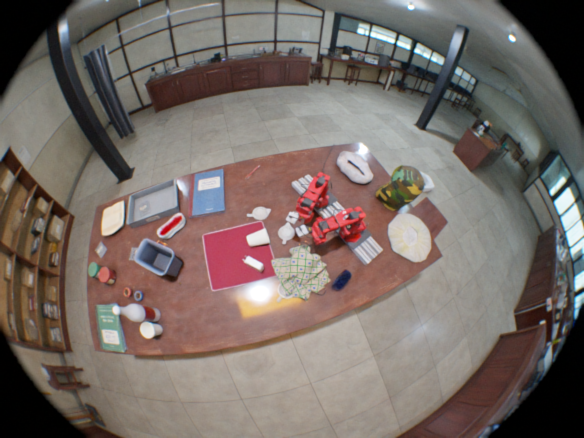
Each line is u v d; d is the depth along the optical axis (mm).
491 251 1722
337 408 909
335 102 3484
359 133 2842
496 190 2520
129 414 513
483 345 992
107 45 1421
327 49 3597
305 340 1296
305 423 820
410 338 1250
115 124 2077
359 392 994
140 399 718
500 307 1224
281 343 1277
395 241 925
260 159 1224
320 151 1298
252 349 1234
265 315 729
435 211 1290
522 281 1347
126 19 1126
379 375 1075
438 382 892
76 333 893
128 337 574
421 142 2957
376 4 1519
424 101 4728
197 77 2949
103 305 612
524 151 3633
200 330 666
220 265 836
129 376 852
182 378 995
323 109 3235
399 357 1155
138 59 2261
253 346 1250
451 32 1347
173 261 735
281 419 849
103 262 766
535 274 1132
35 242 843
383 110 3544
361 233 920
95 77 1200
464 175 2583
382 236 954
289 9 2370
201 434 625
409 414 723
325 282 812
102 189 2036
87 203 1885
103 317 575
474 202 2222
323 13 2538
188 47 2618
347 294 788
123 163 2006
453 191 2300
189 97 3290
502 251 1711
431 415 607
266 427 783
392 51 3721
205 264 836
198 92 3271
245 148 2471
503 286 1390
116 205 914
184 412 767
